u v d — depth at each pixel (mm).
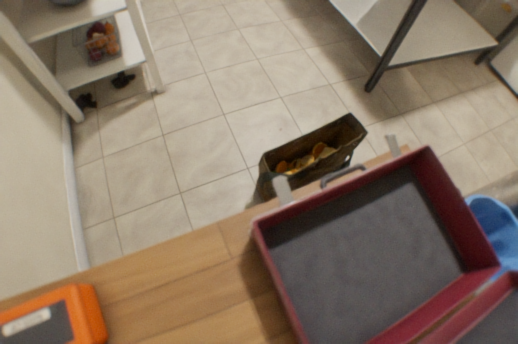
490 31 1661
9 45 779
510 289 454
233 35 1607
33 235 726
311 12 1778
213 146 1265
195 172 1206
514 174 848
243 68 1485
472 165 1327
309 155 1161
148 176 1184
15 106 820
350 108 1416
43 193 861
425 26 1470
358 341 497
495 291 449
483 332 390
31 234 718
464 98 1548
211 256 566
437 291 545
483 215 834
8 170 699
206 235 584
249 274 555
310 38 1643
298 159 1170
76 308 422
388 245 586
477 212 832
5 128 734
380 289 544
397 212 621
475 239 532
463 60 1727
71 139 1238
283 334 507
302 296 533
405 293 542
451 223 593
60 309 416
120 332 484
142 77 1425
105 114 1310
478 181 1287
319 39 1646
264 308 528
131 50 1217
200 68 1469
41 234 770
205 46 1551
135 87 1393
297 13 1758
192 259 560
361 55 1614
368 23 1410
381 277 555
